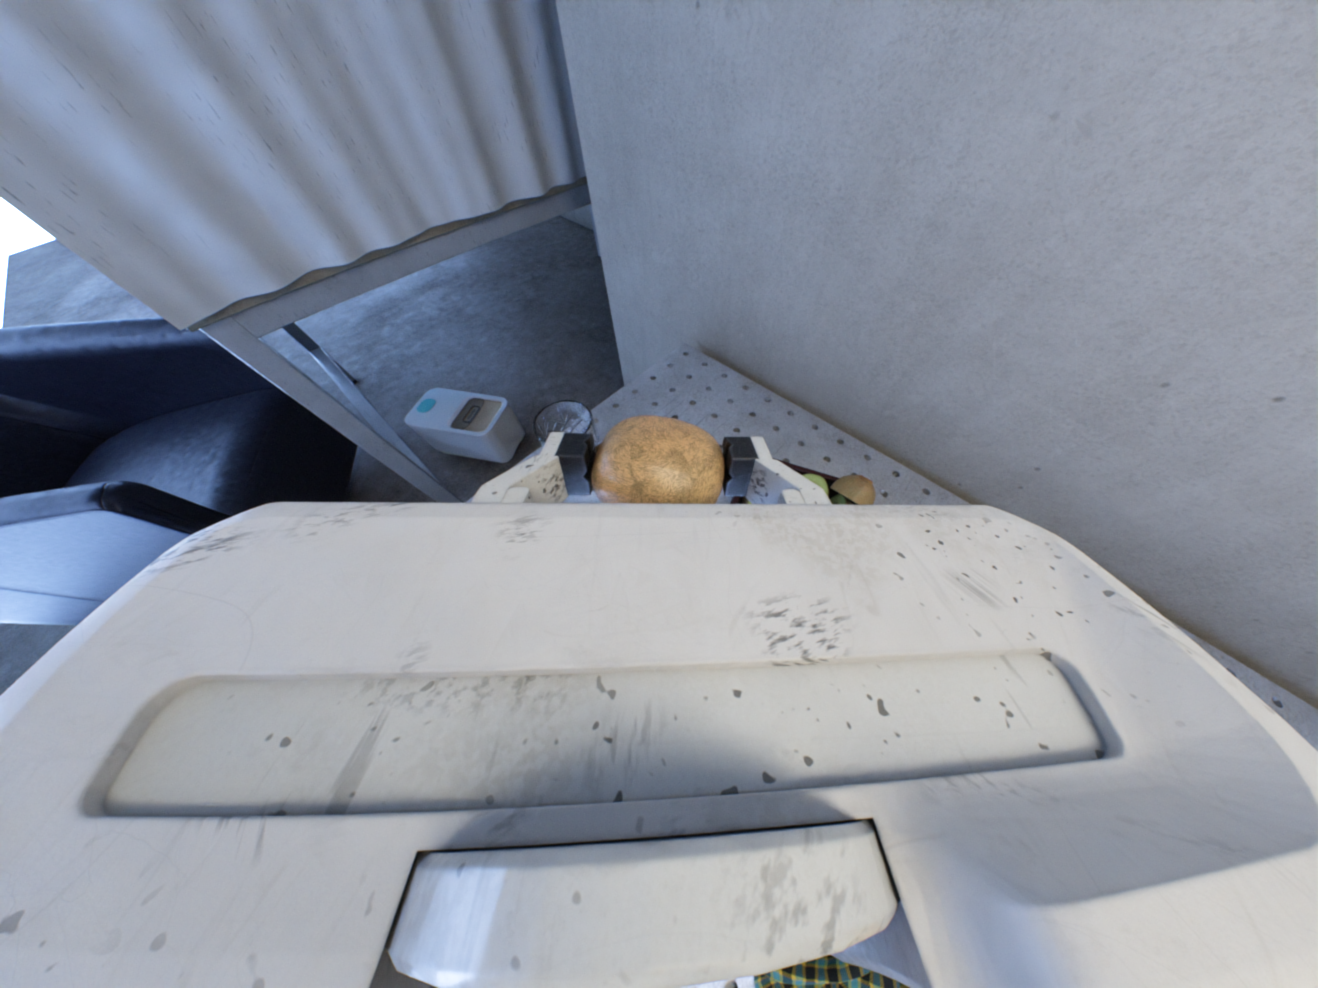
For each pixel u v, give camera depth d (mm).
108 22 328
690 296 637
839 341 503
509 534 67
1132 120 233
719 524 72
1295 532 311
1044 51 237
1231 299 254
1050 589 64
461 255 2385
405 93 531
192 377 983
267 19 397
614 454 103
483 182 672
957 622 58
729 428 562
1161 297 278
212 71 388
